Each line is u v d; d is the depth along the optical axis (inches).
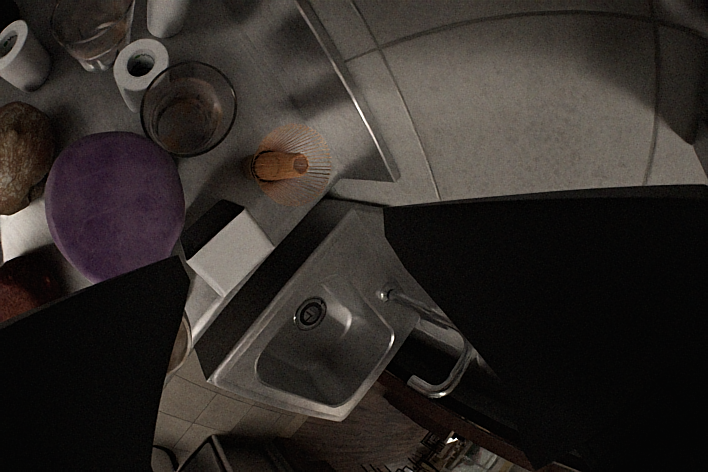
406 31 5.56
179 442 39.30
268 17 6.73
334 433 80.68
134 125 6.41
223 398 47.02
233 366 12.14
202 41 7.00
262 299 13.70
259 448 57.02
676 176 2.53
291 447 59.32
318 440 75.17
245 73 8.72
